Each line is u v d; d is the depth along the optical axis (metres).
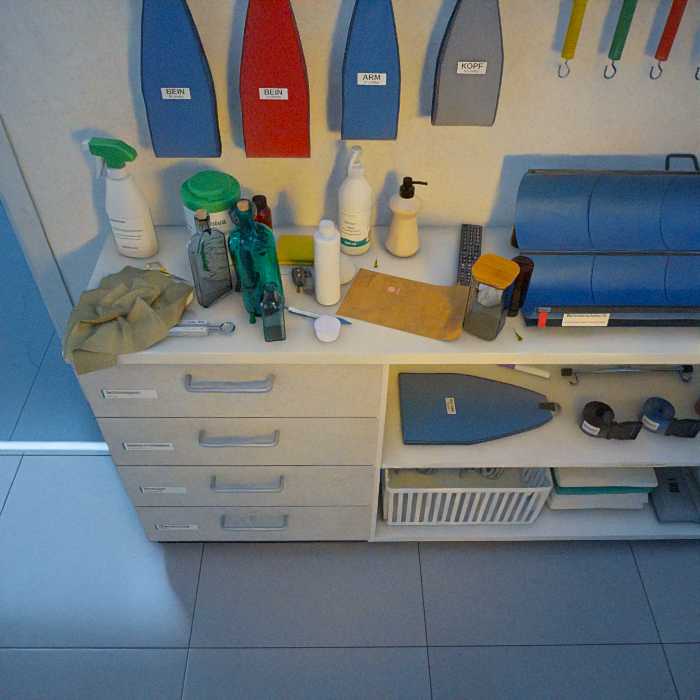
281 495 1.624
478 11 1.115
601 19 1.195
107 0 1.161
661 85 1.285
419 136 1.359
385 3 1.107
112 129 1.339
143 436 1.443
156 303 1.312
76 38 1.208
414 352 1.243
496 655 1.698
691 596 1.810
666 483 1.864
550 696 1.632
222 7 1.173
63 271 1.603
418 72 1.262
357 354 1.241
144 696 1.619
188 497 1.626
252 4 1.106
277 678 1.653
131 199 1.322
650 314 1.238
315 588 1.813
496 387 1.682
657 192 1.342
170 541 1.891
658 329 1.294
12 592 1.792
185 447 1.475
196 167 1.404
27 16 1.178
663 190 1.339
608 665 1.683
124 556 1.868
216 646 1.704
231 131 1.345
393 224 1.392
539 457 1.553
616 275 1.344
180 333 1.259
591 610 1.780
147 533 1.754
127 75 1.259
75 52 1.226
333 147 1.374
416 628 1.742
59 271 1.596
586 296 1.337
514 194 1.462
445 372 1.731
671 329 1.295
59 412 2.213
